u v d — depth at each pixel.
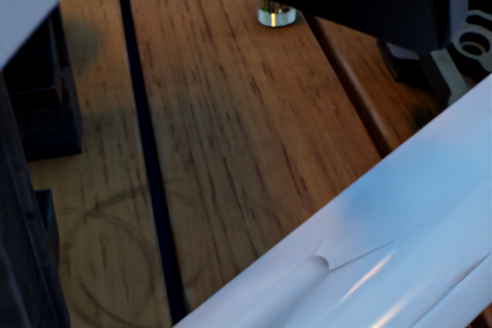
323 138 0.259
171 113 0.273
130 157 0.255
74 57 0.305
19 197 0.134
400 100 0.275
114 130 0.267
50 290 0.149
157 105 0.277
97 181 0.246
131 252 0.222
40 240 0.141
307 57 0.298
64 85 0.240
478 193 0.126
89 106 0.278
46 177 0.249
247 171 0.248
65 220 0.233
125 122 0.270
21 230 0.133
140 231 0.229
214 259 0.219
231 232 0.227
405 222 0.128
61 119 0.247
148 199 0.240
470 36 0.238
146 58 0.302
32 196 0.137
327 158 0.251
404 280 0.125
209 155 0.254
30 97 0.211
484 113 0.134
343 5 0.106
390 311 0.125
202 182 0.244
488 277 0.130
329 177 0.244
